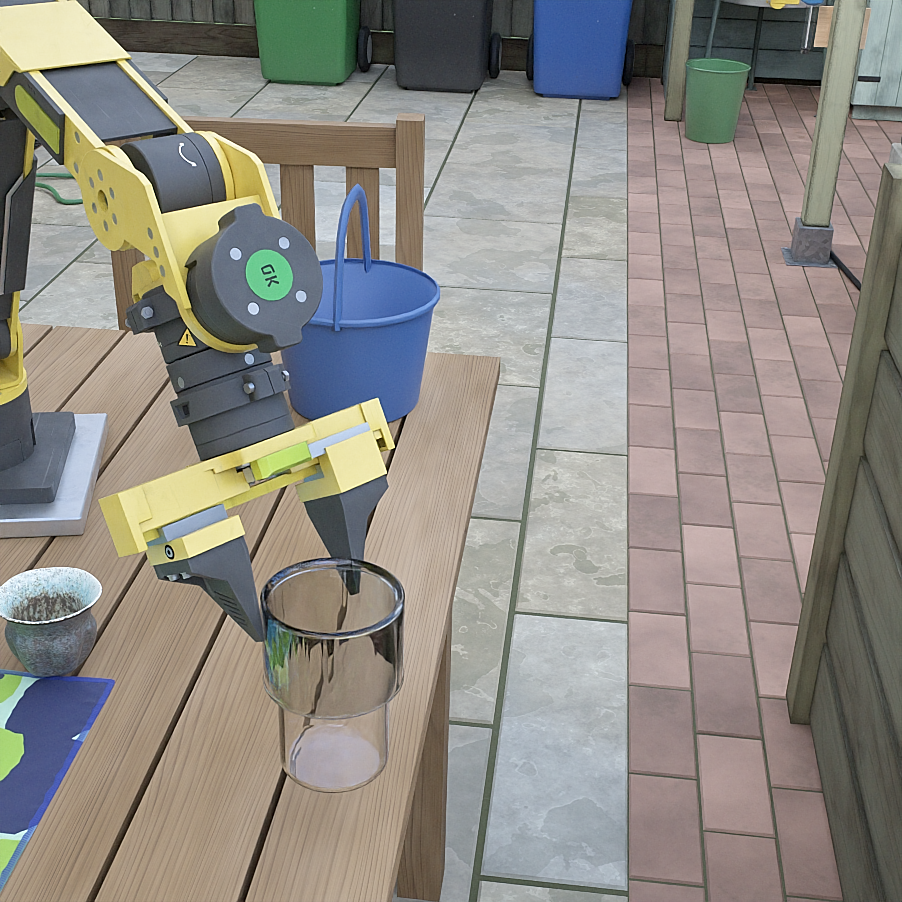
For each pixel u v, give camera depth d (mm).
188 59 6137
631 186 4498
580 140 5022
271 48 5639
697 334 3360
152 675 920
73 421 1198
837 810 1748
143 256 1861
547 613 2261
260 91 5602
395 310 1337
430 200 4305
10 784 820
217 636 981
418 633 971
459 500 1145
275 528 1097
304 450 717
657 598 2302
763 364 3204
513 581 2346
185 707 890
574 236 4019
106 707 888
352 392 1236
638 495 2622
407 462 1204
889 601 1558
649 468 2721
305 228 1808
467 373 1379
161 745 861
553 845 1776
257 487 726
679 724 2005
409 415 1289
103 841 780
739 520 2545
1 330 1055
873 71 5258
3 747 849
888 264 1655
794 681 2004
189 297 669
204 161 707
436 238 3973
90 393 1315
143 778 828
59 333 1446
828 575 1880
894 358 1628
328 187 4408
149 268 715
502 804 1843
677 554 2430
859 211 4311
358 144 1743
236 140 1749
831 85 3617
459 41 5525
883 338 1702
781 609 2282
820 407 2998
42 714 879
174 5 6142
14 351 1075
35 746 851
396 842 785
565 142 4990
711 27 5341
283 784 849
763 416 2958
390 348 1219
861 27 3537
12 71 748
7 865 761
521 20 5982
